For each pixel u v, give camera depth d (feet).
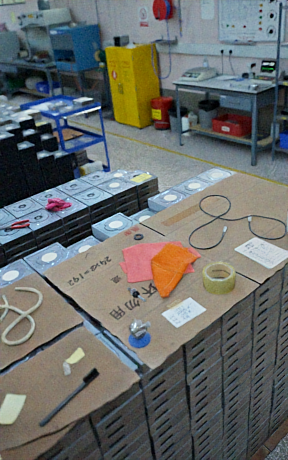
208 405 4.358
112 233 5.205
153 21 18.351
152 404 3.652
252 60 15.222
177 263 4.358
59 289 4.562
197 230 5.010
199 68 15.904
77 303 4.066
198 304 3.863
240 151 15.786
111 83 19.812
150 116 19.665
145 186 7.213
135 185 7.074
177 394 3.872
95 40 21.228
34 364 3.419
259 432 5.594
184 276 4.256
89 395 3.101
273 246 4.532
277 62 13.001
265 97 13.840
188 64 17.746
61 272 4.558
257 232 4.834
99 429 3.252
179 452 4.269
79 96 22.550
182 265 4.310
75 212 6.451
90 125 21.121
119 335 3.626
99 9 20.958
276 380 5.373
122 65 18.605
